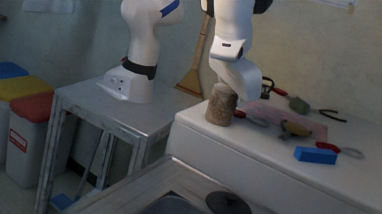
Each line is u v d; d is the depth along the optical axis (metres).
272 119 1.006
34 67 2.314
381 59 1.163
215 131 0.873
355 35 1.217
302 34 1.330
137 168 1.115
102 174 1.726
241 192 0.820
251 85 0.815
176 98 1.445
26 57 2.369
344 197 0.684
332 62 1.262
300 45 1.334
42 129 1.796
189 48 1.629
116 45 1.894
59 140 1.331
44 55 2.254
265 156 0.792
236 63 0.860
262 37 1.426
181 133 0.926
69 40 2.116
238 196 0.769
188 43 1.633
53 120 1.312
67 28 2.128
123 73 1.351
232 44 0.832
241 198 0.764
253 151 0.809
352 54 1.221
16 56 2.438
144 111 1.265
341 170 0.775
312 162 0.791
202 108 1.001
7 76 2.163
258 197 0.795
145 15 1.268
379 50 1.168
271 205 0.775
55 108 1.305
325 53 1.278
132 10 1.255
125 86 1.336
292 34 1.353
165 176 0.800
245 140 0.851
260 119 0.997
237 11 0.817
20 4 2.420
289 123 0.920
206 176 0.822
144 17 1.269
